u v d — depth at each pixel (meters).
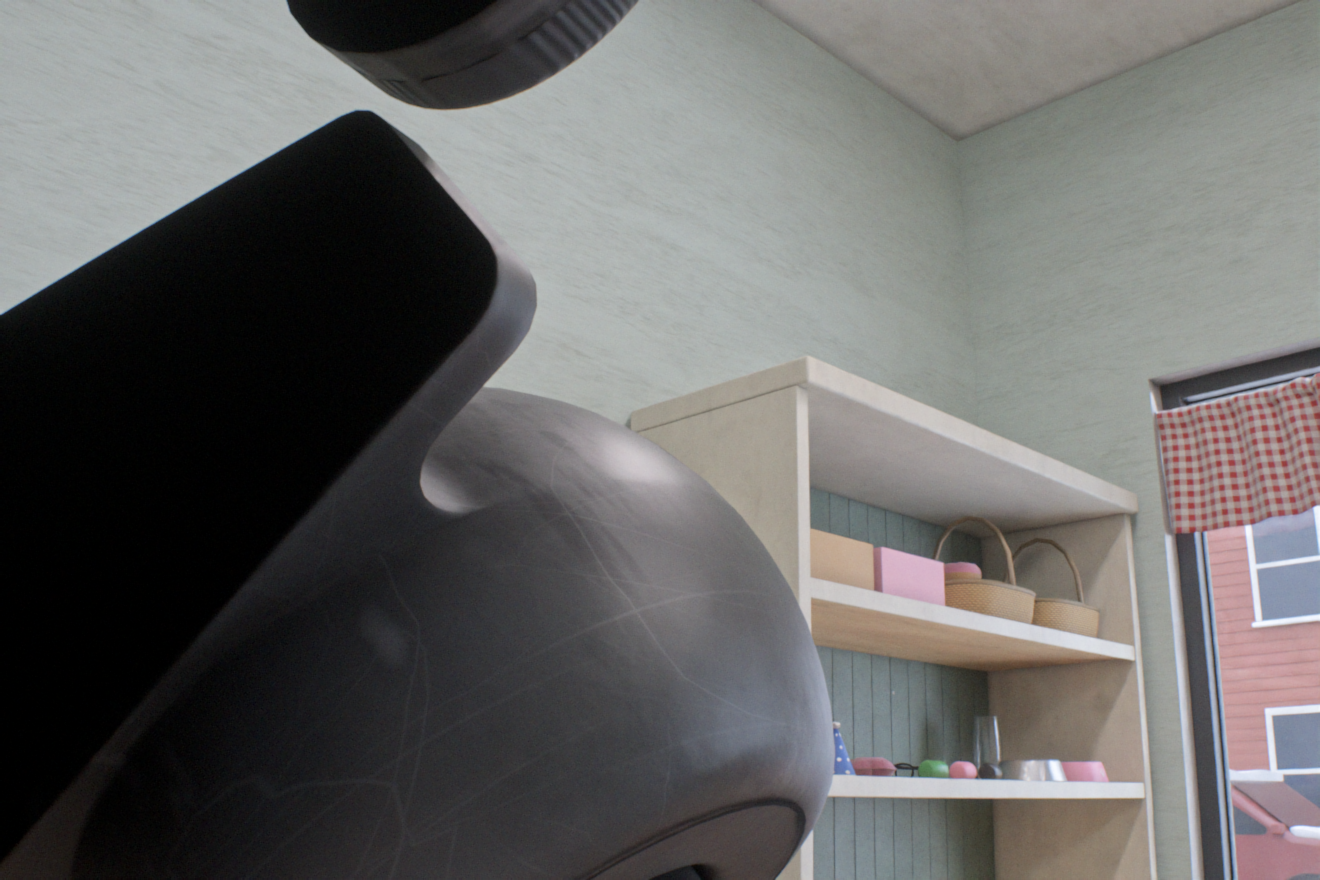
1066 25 2.980
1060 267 3.188
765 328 2.691
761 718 0.062
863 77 3.236
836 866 2.451
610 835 0.056
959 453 2.383
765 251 2.752
